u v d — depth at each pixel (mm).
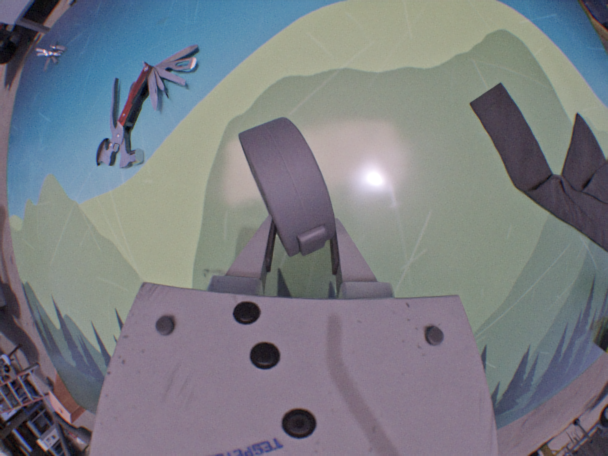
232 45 260
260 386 55
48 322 393
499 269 270
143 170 295
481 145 251
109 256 323
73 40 272
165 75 259
